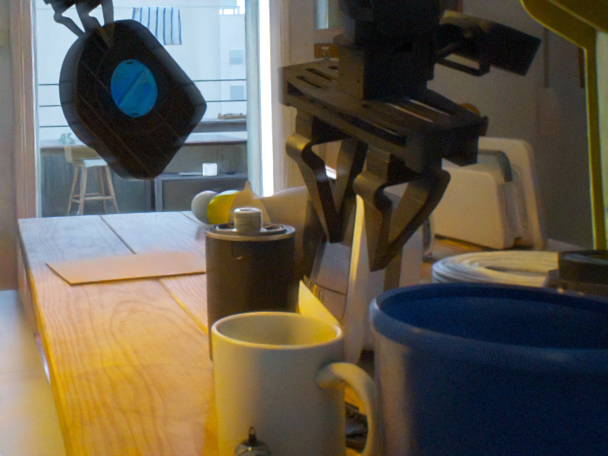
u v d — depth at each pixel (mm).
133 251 1348
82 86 1318
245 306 742
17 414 881
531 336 422
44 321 956
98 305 1018
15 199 3639
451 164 1379
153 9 6840
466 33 563
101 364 804
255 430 527
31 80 3649
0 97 3644
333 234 609
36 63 3812
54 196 6942
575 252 662
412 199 552
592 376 324
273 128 3797
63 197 6952
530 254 984
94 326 930
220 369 545
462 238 1354
